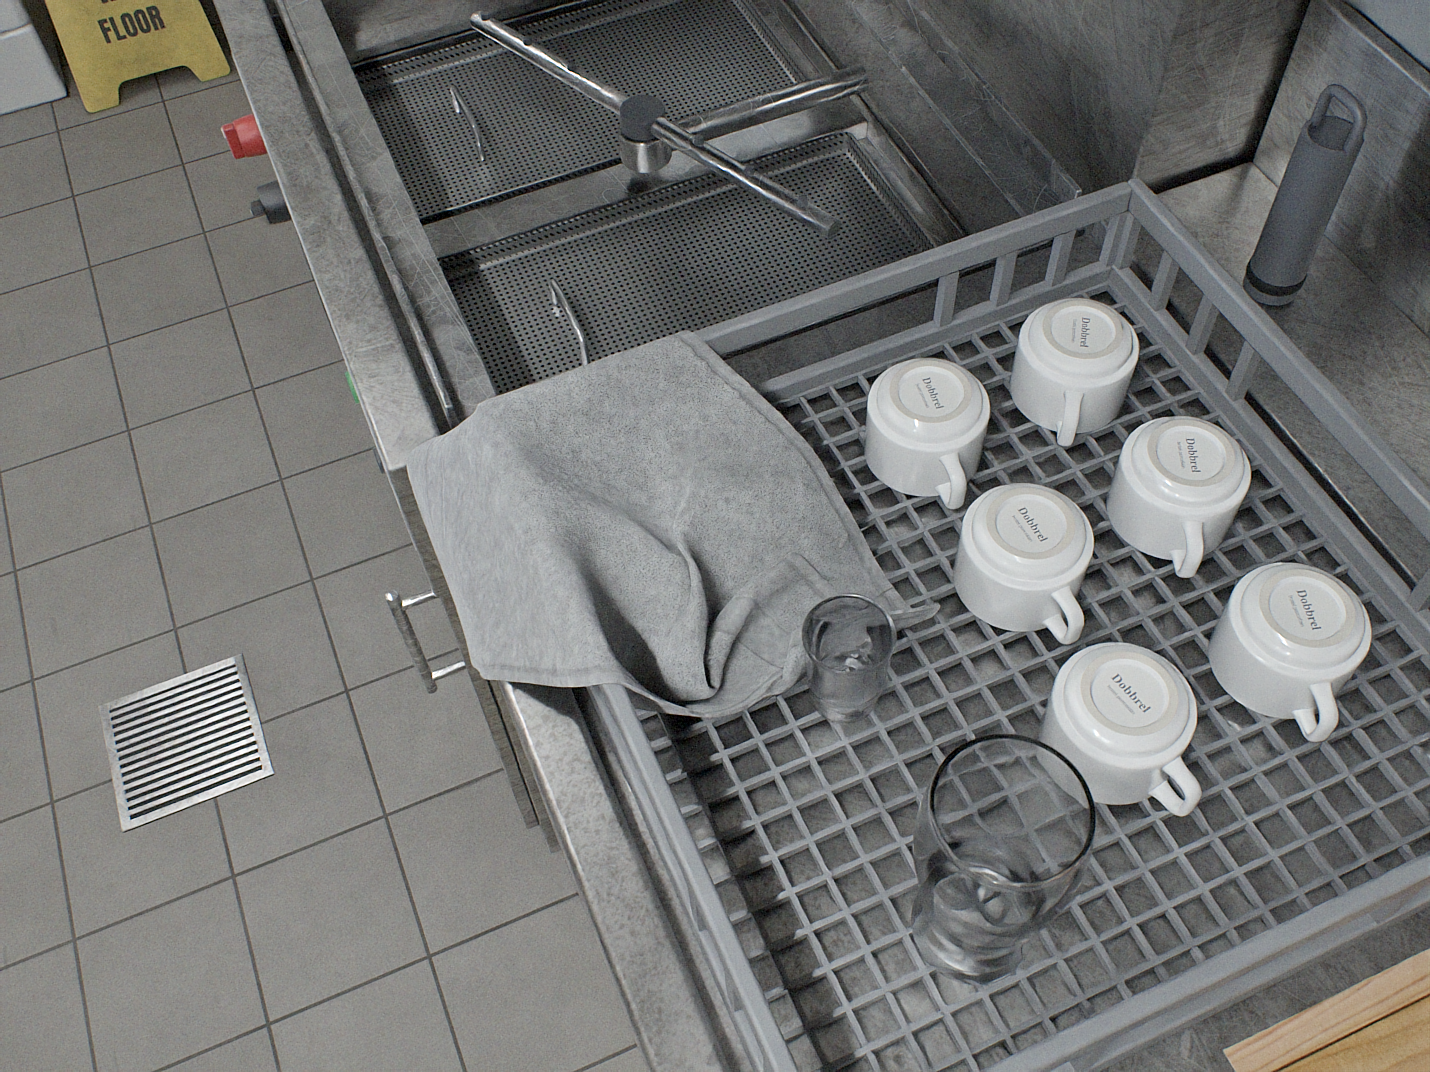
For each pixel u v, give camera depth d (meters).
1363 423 0.842
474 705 1.855
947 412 0.898
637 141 1.227
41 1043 1.620
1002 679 0.854
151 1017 1.633
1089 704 0.770
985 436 0.975
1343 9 0.961
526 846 1.738
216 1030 1.621
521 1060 1.589
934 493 0.930
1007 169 1.132
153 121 2.584
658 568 0.844
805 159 1.303
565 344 1.184
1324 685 0.792
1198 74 1.004
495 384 1.160
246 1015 1.630
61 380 2.219
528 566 0.822
